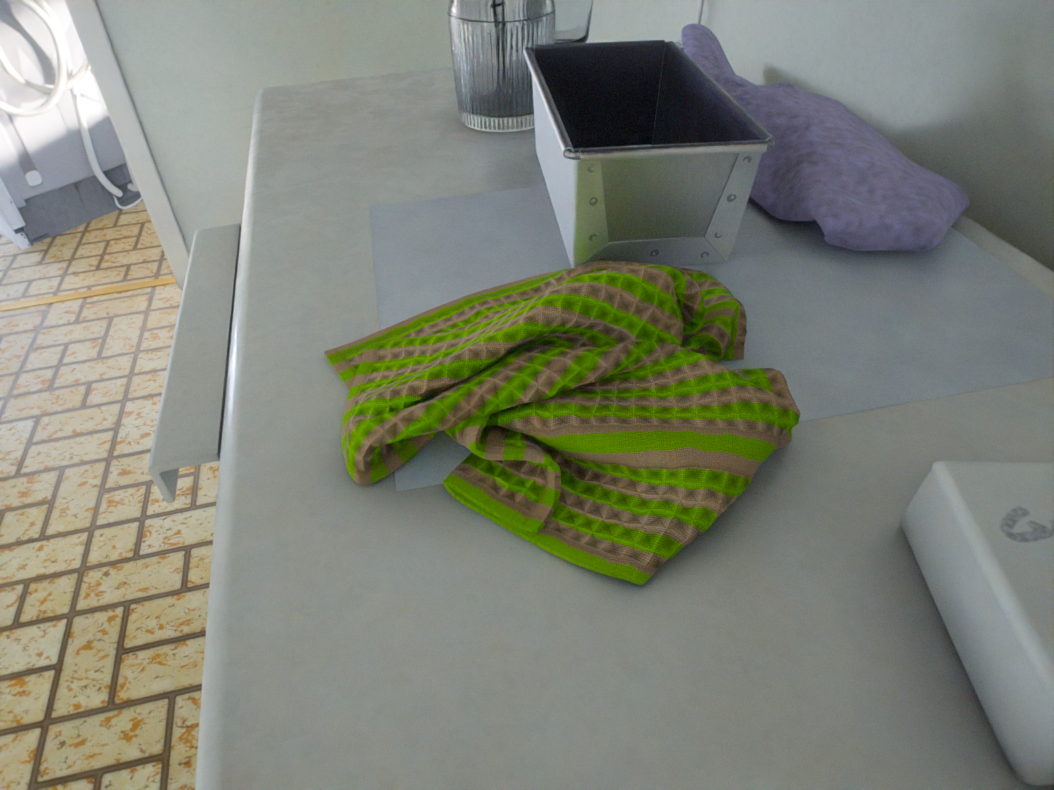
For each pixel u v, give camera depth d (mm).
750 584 266
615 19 1228
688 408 301
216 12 1579
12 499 1406
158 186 1791
